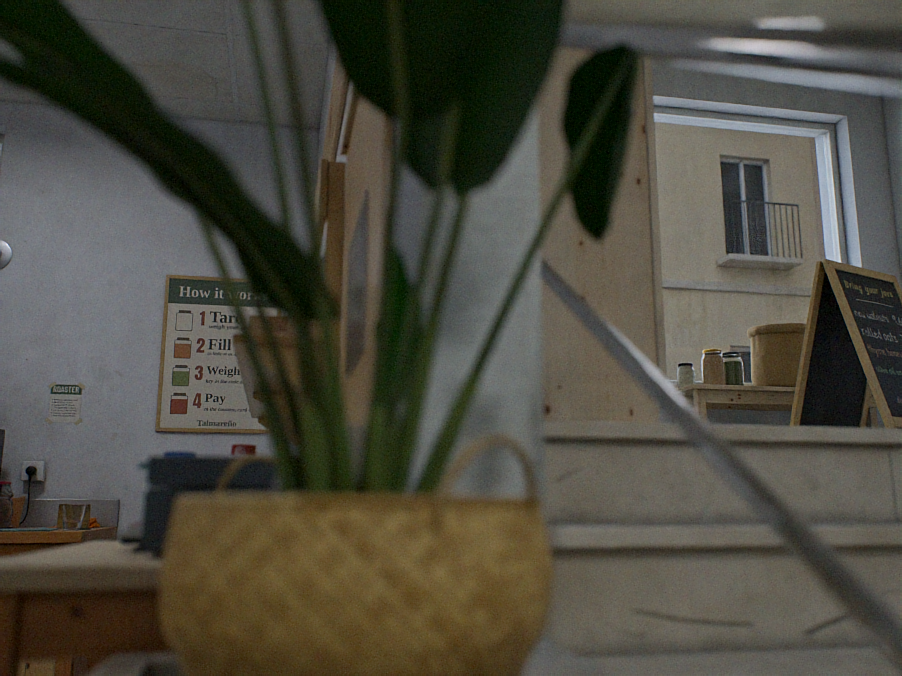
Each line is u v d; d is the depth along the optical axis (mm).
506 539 715
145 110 623
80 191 3946
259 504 678
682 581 1242
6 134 3927
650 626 1219
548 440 1521
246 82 3779
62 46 828
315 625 638
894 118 4889
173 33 3389
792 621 1265
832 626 1276
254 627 650
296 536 660
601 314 1867
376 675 646
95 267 3894
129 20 3298
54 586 976
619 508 1523
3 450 3667
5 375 3727
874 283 3724
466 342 1107
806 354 3622
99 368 3813
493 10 748
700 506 1556
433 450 836
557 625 1192
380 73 730
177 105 3997
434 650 656
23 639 987
